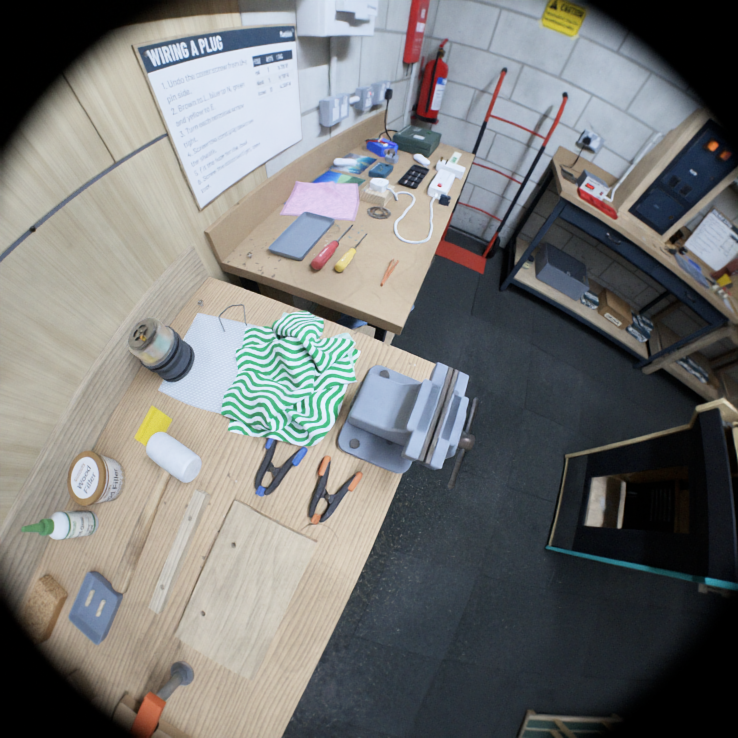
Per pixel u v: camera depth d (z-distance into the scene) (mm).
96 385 358
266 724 234
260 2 256
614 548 756
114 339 373
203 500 364
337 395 479
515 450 1380
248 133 442
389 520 1193
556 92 922
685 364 1512
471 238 2071
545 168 1339
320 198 708
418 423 344
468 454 1353
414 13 624
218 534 363
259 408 416
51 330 260
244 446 428
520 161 1383
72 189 212
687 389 1746
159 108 252
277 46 345
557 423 1468
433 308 1705
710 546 385
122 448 391
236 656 269
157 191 340
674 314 1599
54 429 295
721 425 476
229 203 525
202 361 477
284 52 369
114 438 396
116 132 223
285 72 409
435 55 998
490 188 1665
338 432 455
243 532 356
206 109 322
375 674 859
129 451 392
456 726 740
